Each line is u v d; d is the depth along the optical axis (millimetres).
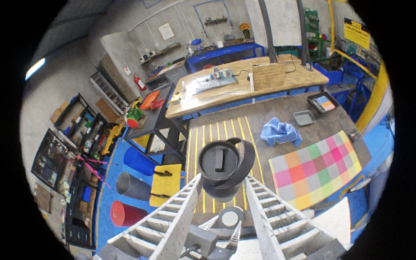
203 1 1584
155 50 2355
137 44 2269
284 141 493
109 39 1373
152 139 1383
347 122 357
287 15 469
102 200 1445
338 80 718
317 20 1191
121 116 3366
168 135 1328
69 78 1393
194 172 569
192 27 2134
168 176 912
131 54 2157
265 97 1879
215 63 2932
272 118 623
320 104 526
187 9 1738
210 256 133
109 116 3062
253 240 342
